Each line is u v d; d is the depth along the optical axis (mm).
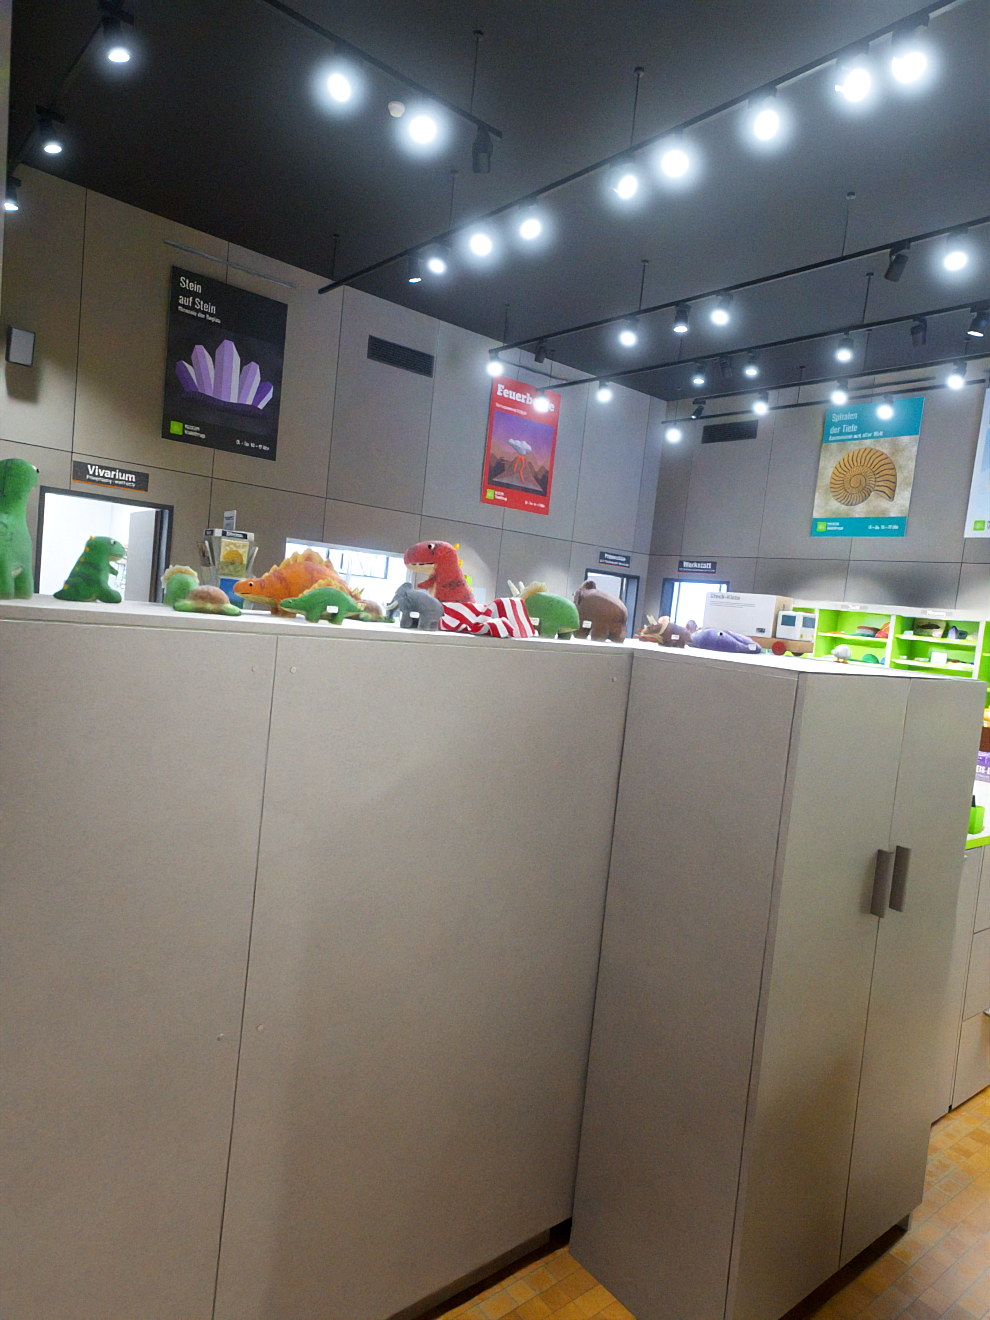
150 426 7653
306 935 1564
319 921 1578
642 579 12071
